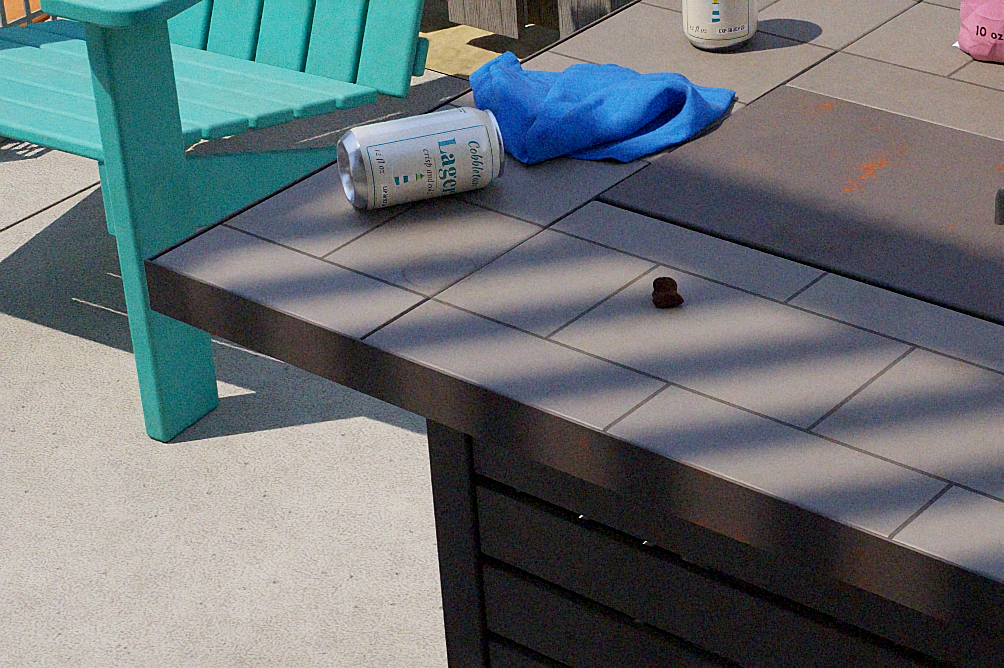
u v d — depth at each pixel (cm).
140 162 267.1
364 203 190.7
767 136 200.2
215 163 284.0
